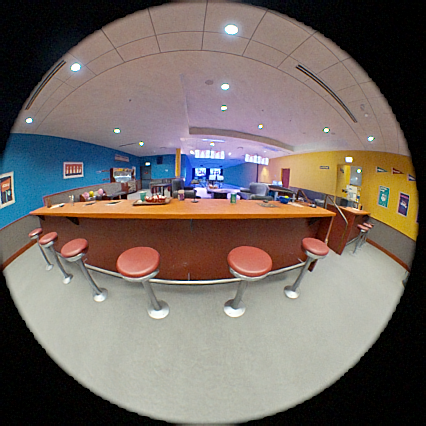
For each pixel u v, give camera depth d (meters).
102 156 4.344
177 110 2.585
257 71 0.940
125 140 4.350
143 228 1.103
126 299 0.977
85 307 0.610
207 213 0.880
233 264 0.760
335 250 1.657
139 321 0.761
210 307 1.058
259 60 0.668
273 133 4.244
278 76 0.894
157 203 1.096
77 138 2.240
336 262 1.347
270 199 3.020
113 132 3.111
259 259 0.787
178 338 0.673
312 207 1.294
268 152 6.736
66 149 1.945
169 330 0.744
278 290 1.189
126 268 0.624
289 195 3.025
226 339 0.679
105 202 1.220
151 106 2.158
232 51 0.594
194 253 1.232
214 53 0.673
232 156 9.868
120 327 0.612
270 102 2.101
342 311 0.453
